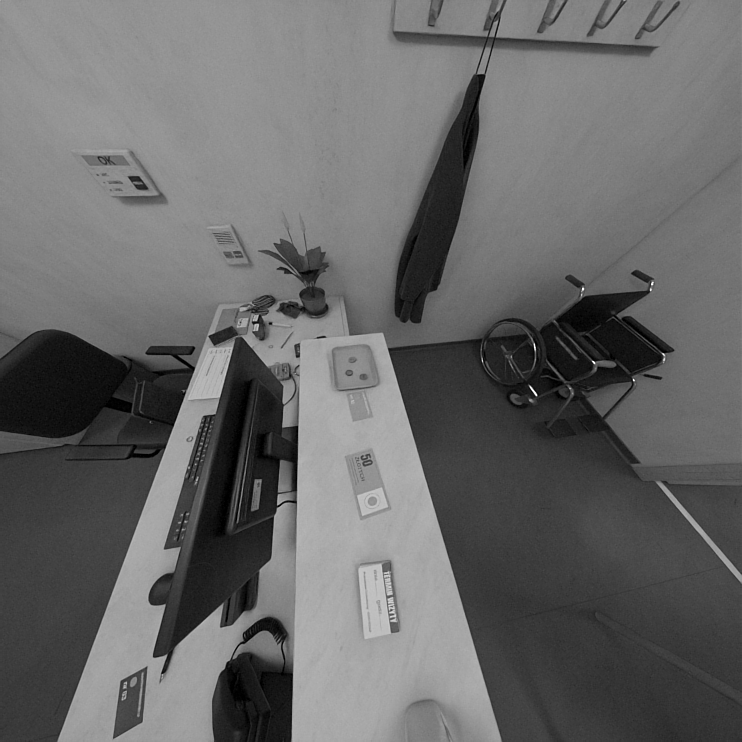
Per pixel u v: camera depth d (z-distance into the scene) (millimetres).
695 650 958
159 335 1345
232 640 497
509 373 1827
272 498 495
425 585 346
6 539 1126
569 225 1081
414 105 648
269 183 762
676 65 653
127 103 571
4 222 751
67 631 949
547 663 927
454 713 278
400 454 464
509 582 1073
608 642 966
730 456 1032
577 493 1310
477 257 1172
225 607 478
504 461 1409
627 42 592
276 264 1038
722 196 964
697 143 844
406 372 1809
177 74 544
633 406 1362
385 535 383
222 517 349
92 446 798
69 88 539
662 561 1133
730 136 839
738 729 843
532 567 1108
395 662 301
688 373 1125
